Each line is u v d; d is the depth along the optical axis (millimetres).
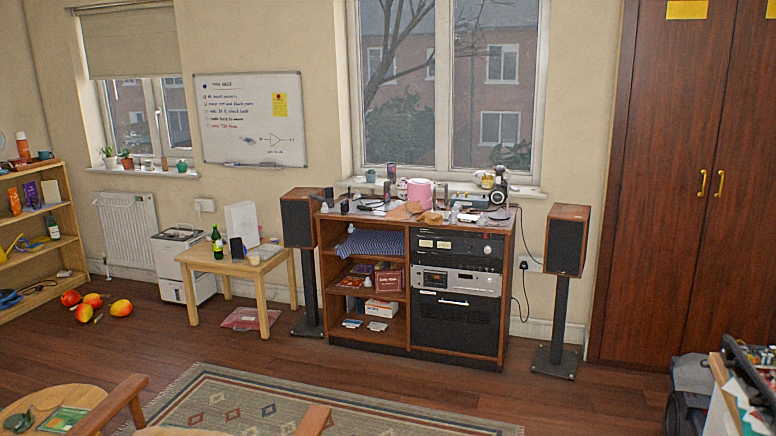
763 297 2423
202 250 3294
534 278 2999
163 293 3635
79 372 2863
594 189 2734
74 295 3629
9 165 3487
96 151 3721
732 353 1492
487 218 2625
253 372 2845
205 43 3225
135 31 3496
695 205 2402
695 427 1798
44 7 3561
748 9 2092
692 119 2295
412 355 2929
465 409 2502
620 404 2488
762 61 2133
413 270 2716
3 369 2892
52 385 2744
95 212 4015
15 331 3315
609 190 2512
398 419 2440
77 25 3637
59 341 3189
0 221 3389
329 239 2941
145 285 3976
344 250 2825
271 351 3046
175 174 3580
